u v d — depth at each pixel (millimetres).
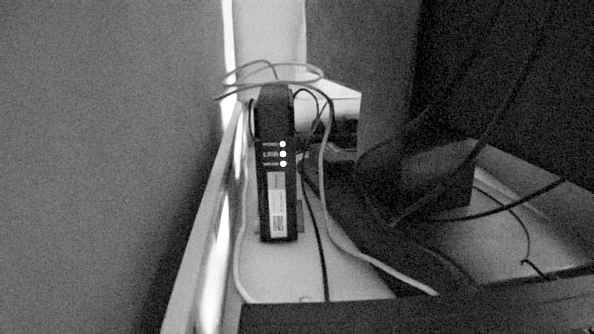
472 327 202
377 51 514
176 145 434
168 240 377
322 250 470
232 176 547
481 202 535
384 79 500
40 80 159
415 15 421
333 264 448
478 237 446
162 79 381
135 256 279
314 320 218
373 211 392
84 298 191
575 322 193
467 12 360
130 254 269
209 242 318
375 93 527
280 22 1298
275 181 465
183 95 481
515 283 365
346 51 673
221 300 363
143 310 284
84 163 205
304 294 398
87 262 200
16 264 135
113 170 248
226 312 374
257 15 1284
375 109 529
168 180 391
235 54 1324
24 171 146
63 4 177
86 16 206
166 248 367
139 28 307
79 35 198
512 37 307
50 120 169
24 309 136
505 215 494
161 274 343
